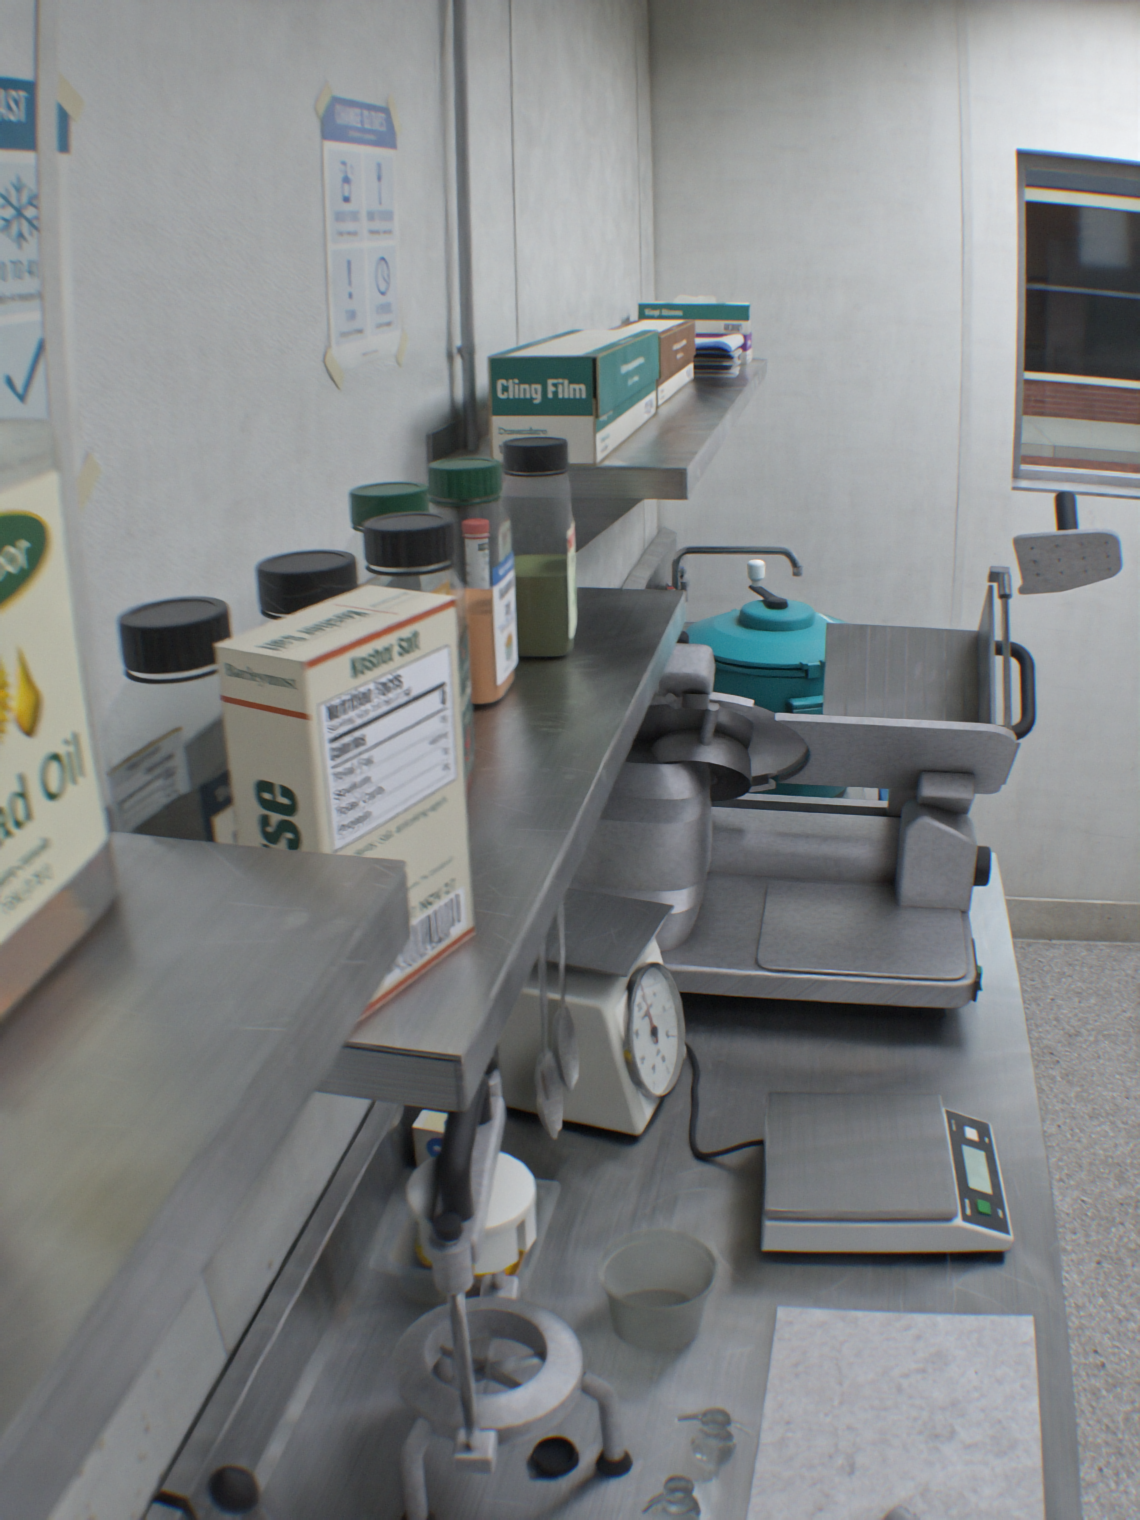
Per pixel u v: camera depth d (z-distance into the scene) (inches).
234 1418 37.49
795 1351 44.74
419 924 28.35
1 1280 12.03
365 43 47.00
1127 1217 96.99
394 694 26.23
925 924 69.54
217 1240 14.76
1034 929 141.39
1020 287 122.66
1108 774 133.73
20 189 26.94
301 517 46.01
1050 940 141.43
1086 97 109.32
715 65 116.27
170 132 33.53
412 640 26.47
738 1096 60.78
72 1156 14.18
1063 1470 37.48
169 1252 13.51
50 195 28.16
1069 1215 98.29
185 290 35.86
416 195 55.04
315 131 43.52
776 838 75.85
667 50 116.61
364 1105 55.41
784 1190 50.15
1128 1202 98.77
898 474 127.60
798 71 114.84
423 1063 25.99
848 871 75.09
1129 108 108.65
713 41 115.36
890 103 114.14
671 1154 56.83
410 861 27.65
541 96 75.94
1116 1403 77.80
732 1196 53.87
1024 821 137.68
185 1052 16.38
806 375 126.03
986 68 110.61
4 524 16.34
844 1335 45.33
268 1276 44.97
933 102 113.15
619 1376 44.11
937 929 68.96
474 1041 26.59
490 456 59.02
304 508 46.21
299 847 25.32
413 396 57.10
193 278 36.24
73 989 17.76
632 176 110.36
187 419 36.94
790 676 89.51
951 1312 46.01
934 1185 49.69
